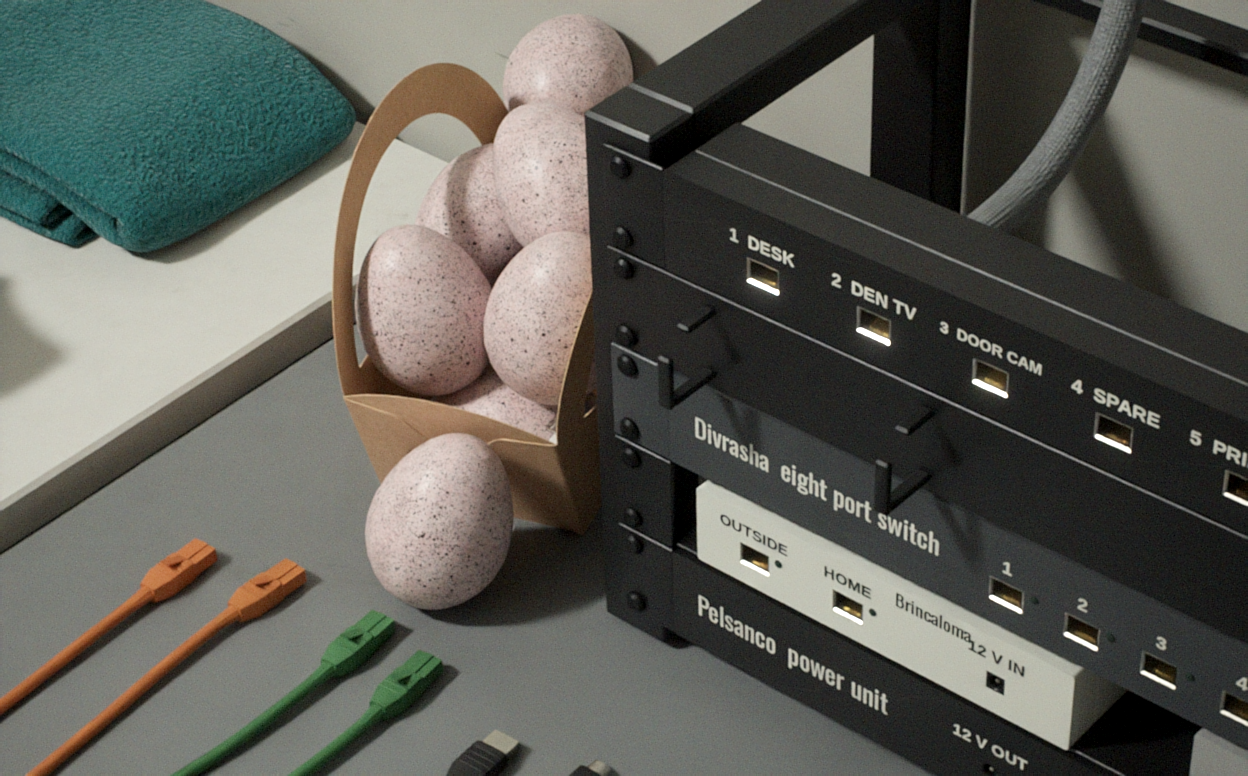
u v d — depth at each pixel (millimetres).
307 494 1242
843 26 1074
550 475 1177
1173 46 1062
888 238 966
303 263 1383
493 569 1157
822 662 1085
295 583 1188
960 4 1136
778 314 1001
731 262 1004
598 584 1189
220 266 1383
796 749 1109
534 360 1156
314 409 1290
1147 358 908
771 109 1288
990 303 934
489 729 1122
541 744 1115
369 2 1444
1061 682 999
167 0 1491
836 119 1264
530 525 1221
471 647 1161
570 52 1282
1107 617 967
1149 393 902
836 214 978
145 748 1120
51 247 1400
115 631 1175
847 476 1020
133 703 1140
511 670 1149
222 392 1327
